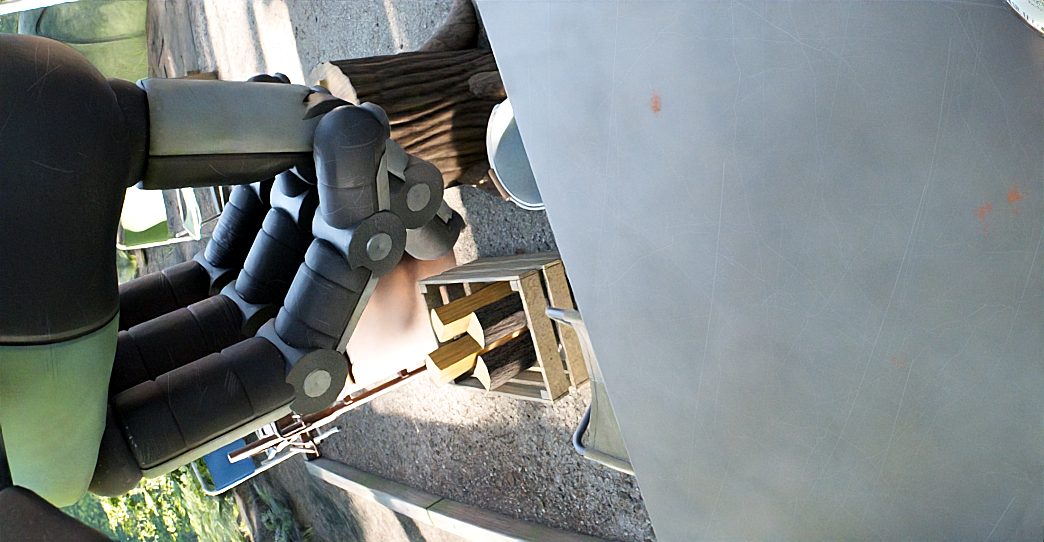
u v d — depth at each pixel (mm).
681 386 240
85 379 79
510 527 2162
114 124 84
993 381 152
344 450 3441
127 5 4479
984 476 158
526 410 1976
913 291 166
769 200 194
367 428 3039
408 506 2683
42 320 69
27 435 69
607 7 217
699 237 216
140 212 3094
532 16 243
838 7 160
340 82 1335
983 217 146
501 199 1779
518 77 258
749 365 215
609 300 255
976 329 154
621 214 239
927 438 171
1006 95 134
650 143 221
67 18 4464
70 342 75
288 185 137
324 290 125
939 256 158
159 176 104
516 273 1452
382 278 1820
